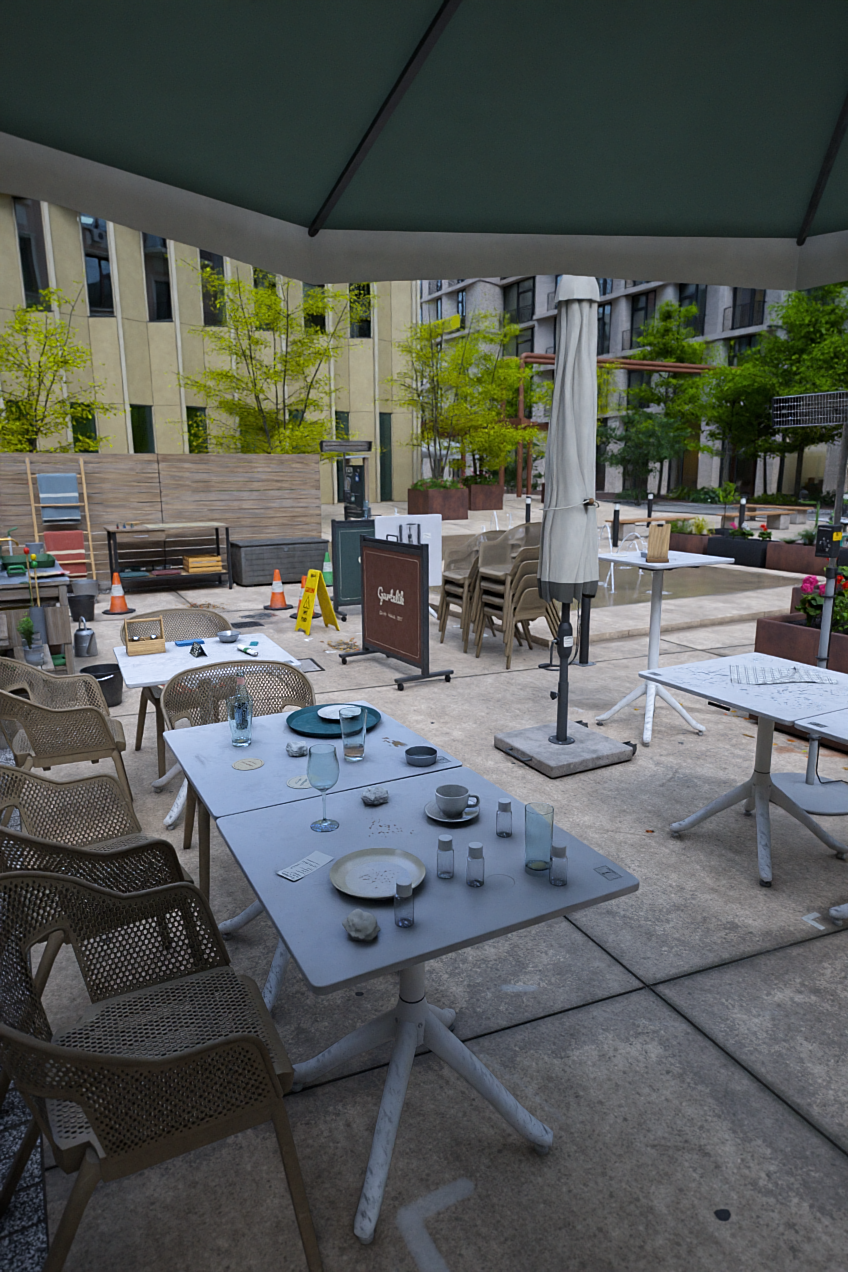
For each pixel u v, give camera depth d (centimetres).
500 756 441.8
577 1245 167.0
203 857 283.3
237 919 268.8
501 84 134.9
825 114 145.8
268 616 856.2
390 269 178.3
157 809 376.6
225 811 203.4
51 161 131.5
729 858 327.3
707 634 754.2
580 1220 172.4
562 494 405.4
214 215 156.0
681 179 162.0
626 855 329.9
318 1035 227.3
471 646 709.7
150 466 1041.8
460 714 516.5
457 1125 196.5
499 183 161.0
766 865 307.4
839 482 357.1
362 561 639.7
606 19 121.9
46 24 106.7
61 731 322.2
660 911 288.8
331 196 161.2
